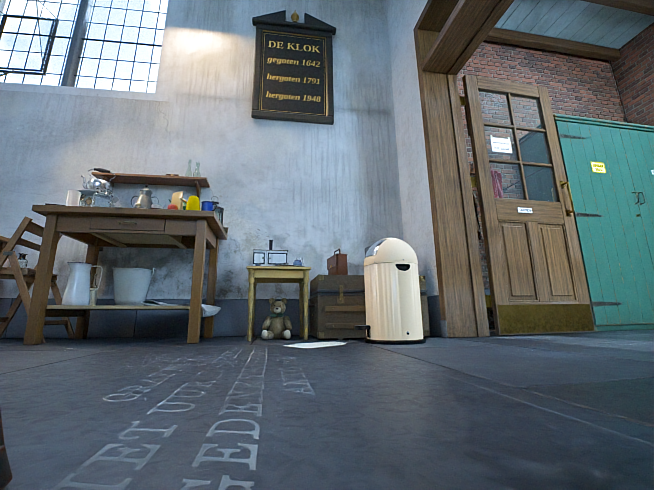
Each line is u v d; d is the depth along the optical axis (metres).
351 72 3.312
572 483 0.298
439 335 2.290
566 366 0.952
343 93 3.237
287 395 0.662
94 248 2.420
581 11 3.390
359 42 3.418
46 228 1.938
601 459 0.345
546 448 0.379
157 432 0.450
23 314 2.356
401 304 1.800
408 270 1.860
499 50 3.719
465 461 0.352
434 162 2.455
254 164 2.914
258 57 3.122
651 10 3.216
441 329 2.234
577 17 3.463
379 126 3.214
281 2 3.381
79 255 2.511
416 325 1.806
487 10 2.097
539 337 2.070
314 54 3.265
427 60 2.544
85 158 2.690
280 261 2.425
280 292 2.692
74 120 2.748
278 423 0.489
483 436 0.424
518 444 0.394
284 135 3.027
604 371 0.855
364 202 2.999
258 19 3.189
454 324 2.186
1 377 0.836
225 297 2.614
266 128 3.015
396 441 0.414
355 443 0.409
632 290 2.599
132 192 2.687
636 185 2.865
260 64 3.113
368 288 1.925
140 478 0.319
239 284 2.655
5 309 2.344
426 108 2.560
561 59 3.856
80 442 0.410
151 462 0.356
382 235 2.952
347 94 3.242
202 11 3.203
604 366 0.932
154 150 2.799
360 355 1.304
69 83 2.984
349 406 0.577
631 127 3.006
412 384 0.752
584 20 3.497
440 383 0.757
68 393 0.672
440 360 1.136
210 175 2.827
